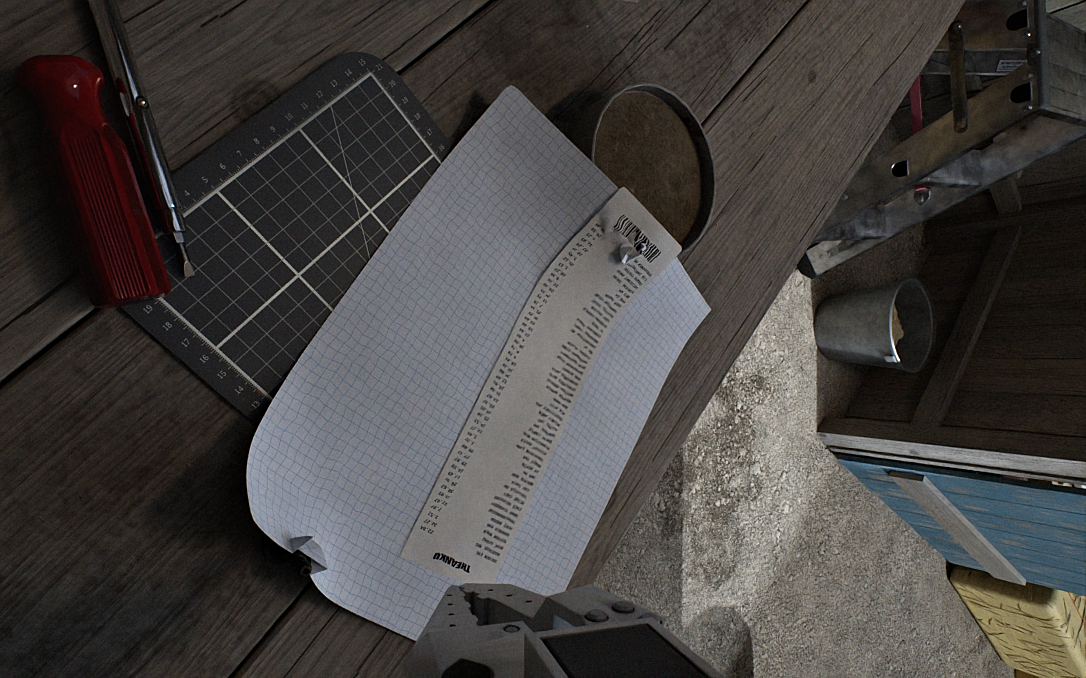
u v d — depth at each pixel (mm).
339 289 306
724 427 1819
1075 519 1690
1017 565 2222
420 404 329
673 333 432
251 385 283
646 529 1640
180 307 268
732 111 480
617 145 382
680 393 446
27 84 227
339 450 305
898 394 2077
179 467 270
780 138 514
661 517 1671
